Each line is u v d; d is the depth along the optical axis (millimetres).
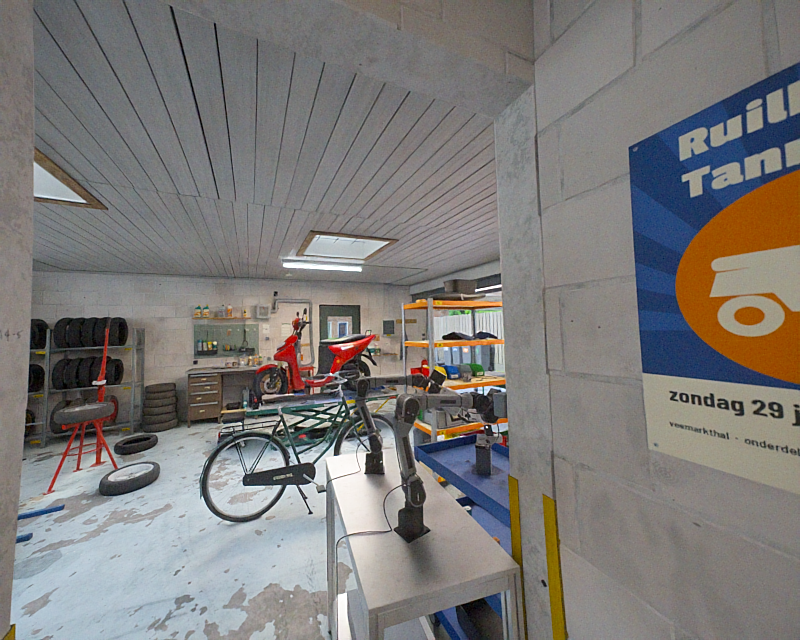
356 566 861
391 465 1497
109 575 1979
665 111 583
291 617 1631
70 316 4838
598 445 688
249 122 1481
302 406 4002
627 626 648
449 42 733
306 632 1552
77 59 1153
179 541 2248
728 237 506
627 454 637
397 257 4362
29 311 517
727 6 522
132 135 1566
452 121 1511
